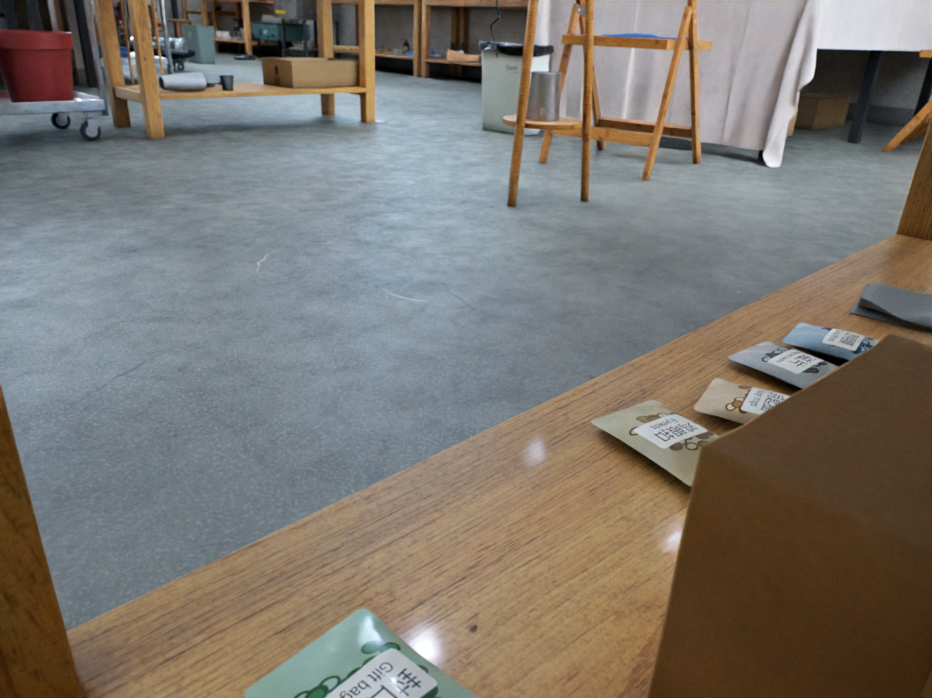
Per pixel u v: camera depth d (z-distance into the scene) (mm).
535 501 510
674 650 324
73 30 4589
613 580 440
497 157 2842
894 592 239
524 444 579
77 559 677
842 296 947
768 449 283
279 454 854
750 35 2869
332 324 1223
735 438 290
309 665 357
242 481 801
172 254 1538
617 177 2560
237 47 10105
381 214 1930
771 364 703
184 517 740
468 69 7068
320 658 360
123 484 787
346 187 2221
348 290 1379
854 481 265
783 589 271
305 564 441
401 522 482
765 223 2018
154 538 709
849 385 339
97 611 620
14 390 968
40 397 954
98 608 623
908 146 3668
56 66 2695
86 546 694
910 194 1242
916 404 324
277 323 1217
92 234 1649
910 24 3491
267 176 2323
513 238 1766
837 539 250
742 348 775
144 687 356
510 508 501
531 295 1396
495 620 406
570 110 3594
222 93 3053
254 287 1373
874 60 3521
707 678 312
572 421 616
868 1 3045
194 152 2666
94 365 1046
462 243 1707
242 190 2124
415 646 387
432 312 1292
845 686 261
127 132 3032
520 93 1960
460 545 463
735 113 3005
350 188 2210
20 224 1699
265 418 928
